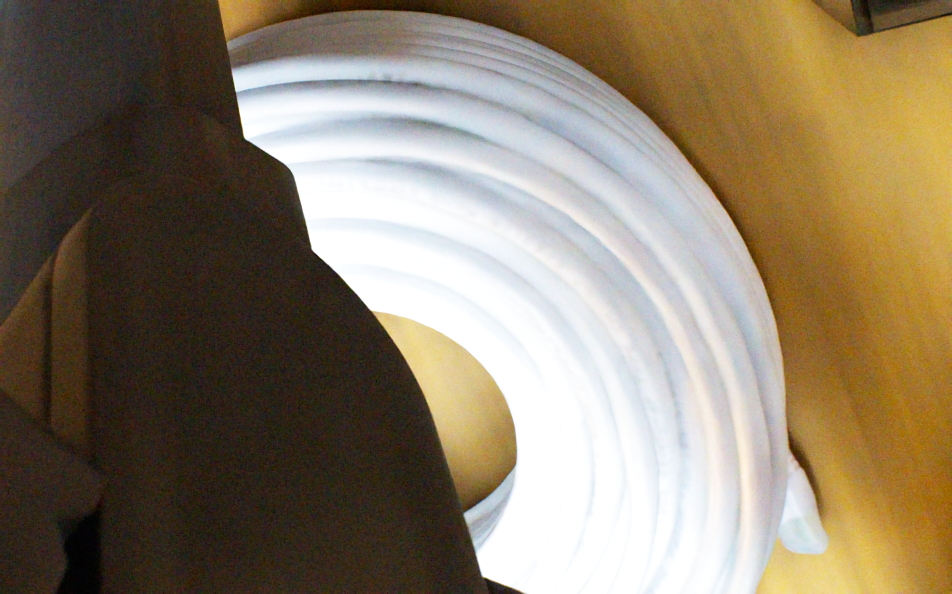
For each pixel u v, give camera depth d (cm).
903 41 23.9
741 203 25.7
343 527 7.4
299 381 8.2
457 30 23.0
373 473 8.1
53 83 12.0
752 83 24.8
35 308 7.6
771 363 21.5
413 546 7.8
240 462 7.1
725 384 20.9
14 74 13.0
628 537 22.4
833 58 24.3
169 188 8.7
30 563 5.1
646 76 25.2
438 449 8.9
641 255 20.6
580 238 20.9
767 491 21.2
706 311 20.6
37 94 12.1
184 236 8.5
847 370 26.3
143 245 8.0
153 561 5.8
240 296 8.5
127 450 6.3
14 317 7.9
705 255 21.1
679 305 20.7
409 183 20.9
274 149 21.3
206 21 12.8
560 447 22.4
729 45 24.7
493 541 23.6
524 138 20.5
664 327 21.1
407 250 21.4
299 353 8.5
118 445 6.2
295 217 10.2
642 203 20.4
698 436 21.6
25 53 13.1
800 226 25.6
